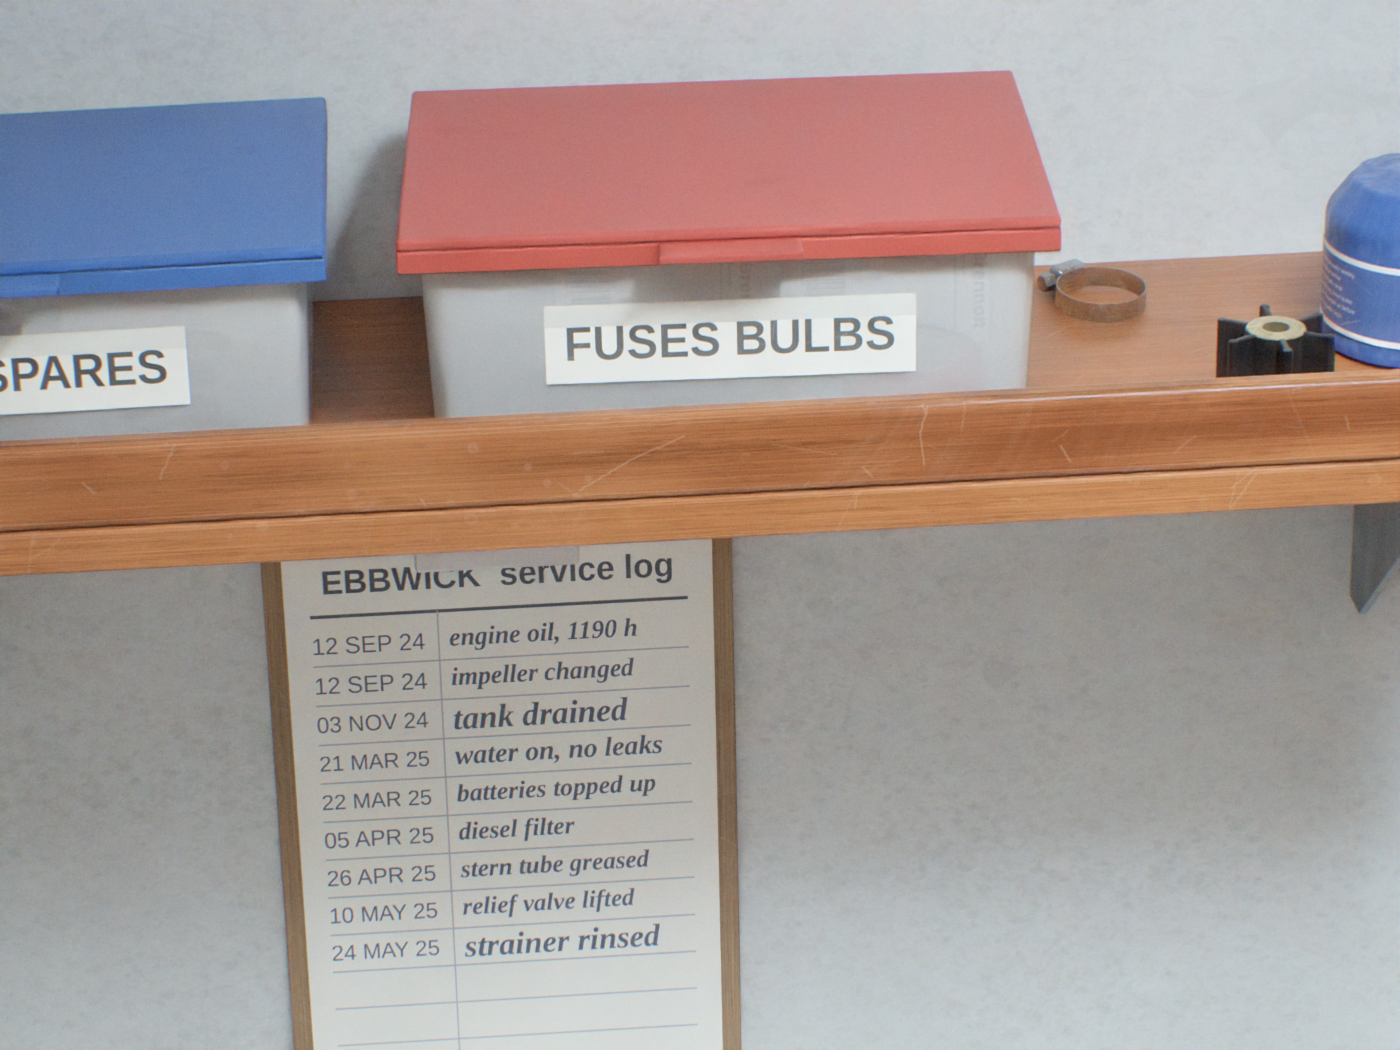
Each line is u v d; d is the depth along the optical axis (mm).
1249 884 1943
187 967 1920
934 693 1891
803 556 1858
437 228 1571
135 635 1850
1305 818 1931
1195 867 1937
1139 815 1924
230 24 1740
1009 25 1765
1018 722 1900
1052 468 1587
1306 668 1899
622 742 1883
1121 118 1785
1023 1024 1965
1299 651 1895
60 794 1880
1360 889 1948
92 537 1570
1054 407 1577
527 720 1875
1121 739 1907
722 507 1583
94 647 1851
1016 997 1959
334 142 1764
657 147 1652
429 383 1697
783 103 1699
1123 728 1905
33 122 1702
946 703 1893
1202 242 1811
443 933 1916
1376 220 1667
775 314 1586
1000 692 1893
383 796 1885
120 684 1860
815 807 1910
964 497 1589
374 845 1895
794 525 1589
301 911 1907
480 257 1563
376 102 1758
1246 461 1592
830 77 1729
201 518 1570
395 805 1888
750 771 1900
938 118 1676
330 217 1778
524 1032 1941
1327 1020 1976
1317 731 1913
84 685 1858
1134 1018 1968
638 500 1581
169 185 1625
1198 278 1785
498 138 1667
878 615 1873
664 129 1672
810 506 1586
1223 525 1867
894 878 1928
